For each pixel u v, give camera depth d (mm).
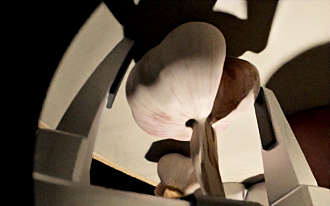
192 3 61
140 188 2279
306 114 161
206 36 58
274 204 79
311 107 162
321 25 87
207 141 81
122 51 51
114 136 130
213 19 72
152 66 58
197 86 62
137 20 57
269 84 127
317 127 158
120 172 1880
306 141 158
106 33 55
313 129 158
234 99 86
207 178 82
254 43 92
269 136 86
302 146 158
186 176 170
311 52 105
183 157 180
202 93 64
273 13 76
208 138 82
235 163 246
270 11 75
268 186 85
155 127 75
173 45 55
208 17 71
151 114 69
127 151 157
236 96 85
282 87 132
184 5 61
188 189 171
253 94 87
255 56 101
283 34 90
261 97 95
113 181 1739
